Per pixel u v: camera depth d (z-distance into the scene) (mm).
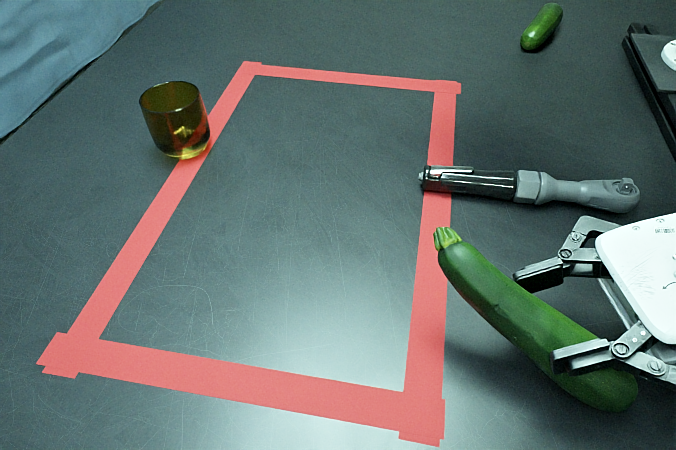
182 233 539
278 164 622
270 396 405
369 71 787
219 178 605
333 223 546
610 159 617
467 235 529
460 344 436
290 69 796
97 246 528
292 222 548
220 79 778
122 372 423
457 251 368
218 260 511
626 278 338
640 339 316
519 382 410
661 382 308
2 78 659
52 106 730
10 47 671
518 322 356
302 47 851
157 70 803
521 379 412
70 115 712
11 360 433
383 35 879
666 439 375
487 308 364
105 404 403
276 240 529
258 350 435
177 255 517
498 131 664
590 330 444
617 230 364
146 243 529
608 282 386
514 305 357
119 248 525
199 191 588
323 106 716
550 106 705
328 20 929
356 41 864
